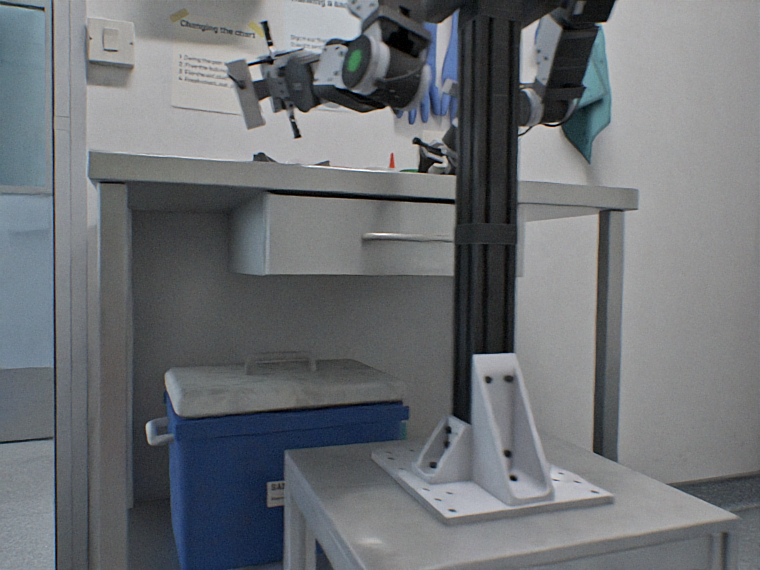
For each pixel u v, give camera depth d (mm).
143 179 841
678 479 1882
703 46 1847
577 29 883
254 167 893
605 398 1163
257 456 1022
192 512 991
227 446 1002
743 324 1952
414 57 693
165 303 1340
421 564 584
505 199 797
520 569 616
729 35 1882
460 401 813
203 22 1343
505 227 786
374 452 899
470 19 784
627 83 1754
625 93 1753
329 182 933
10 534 1709
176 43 1325
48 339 2600
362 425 1091
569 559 637
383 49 647
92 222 1283
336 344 1481
